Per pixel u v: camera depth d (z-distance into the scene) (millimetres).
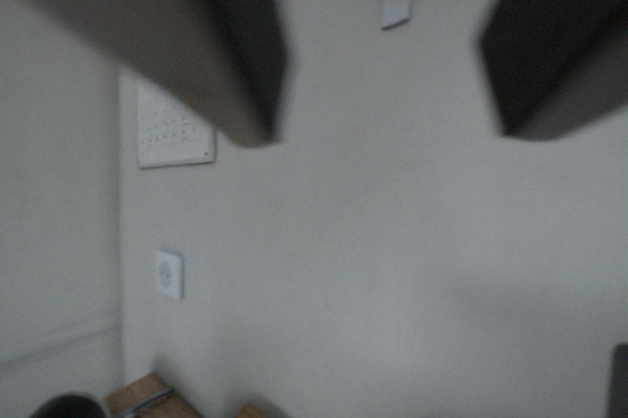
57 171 474
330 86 241
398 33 203
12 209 429
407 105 201
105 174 541
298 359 278
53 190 471
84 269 521
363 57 221
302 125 262
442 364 194
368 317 228
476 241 178
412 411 208
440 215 190
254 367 321
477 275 178
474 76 175
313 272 261
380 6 211
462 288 184
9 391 441
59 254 486
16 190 431
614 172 139
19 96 426
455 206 184
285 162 278
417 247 201
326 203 249
